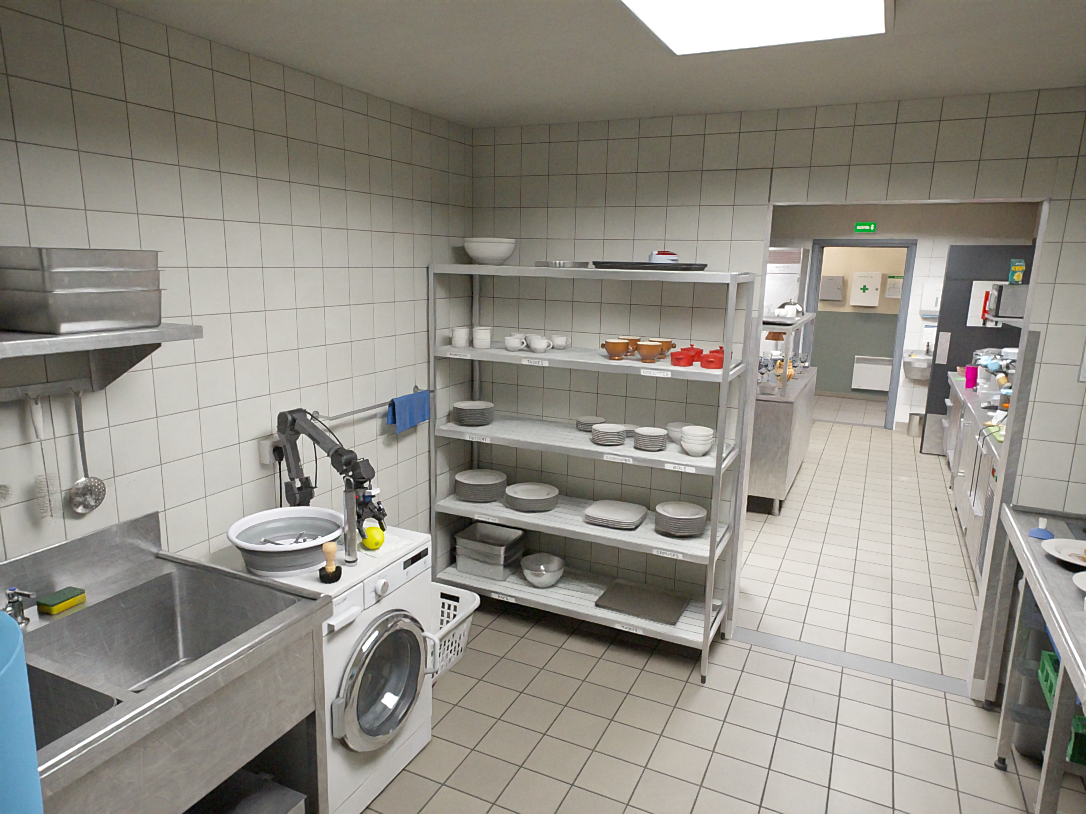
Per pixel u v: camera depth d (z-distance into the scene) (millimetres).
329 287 2900
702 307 3384
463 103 3123
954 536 5085
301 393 2824
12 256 1705
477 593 3686
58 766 1387
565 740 2836
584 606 3493
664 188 3362
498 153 3687
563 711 3013
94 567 2132
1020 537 2613
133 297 1858
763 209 3195
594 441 3411
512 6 1907
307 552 2245
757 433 5313
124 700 1587
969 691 3215
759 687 3221
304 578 2253
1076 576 2286
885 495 5943
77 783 1460
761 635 3666
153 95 2152
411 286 3396
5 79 1808
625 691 3163
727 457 3235
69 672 1688
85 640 1998
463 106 3185
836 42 2164
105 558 2159
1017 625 2644
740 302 3306
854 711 3072
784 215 8407
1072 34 2079
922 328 8014
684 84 2700
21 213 1868
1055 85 2656
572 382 3738
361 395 3152
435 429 3617
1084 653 1881
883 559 4654
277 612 2108
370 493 2429
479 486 3700
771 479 5329
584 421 3621
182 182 2265
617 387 3636
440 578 3771
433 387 3571
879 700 3155
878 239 8027
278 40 2277
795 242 8408
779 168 3138
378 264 3161
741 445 3418
